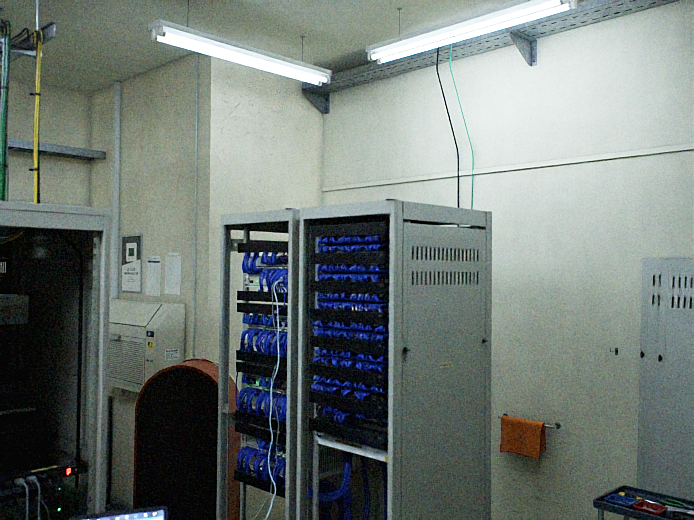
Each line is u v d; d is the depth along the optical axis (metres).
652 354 3.456
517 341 4.048
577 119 3.812
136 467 3.981
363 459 3.168
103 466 2.789
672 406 3.326
